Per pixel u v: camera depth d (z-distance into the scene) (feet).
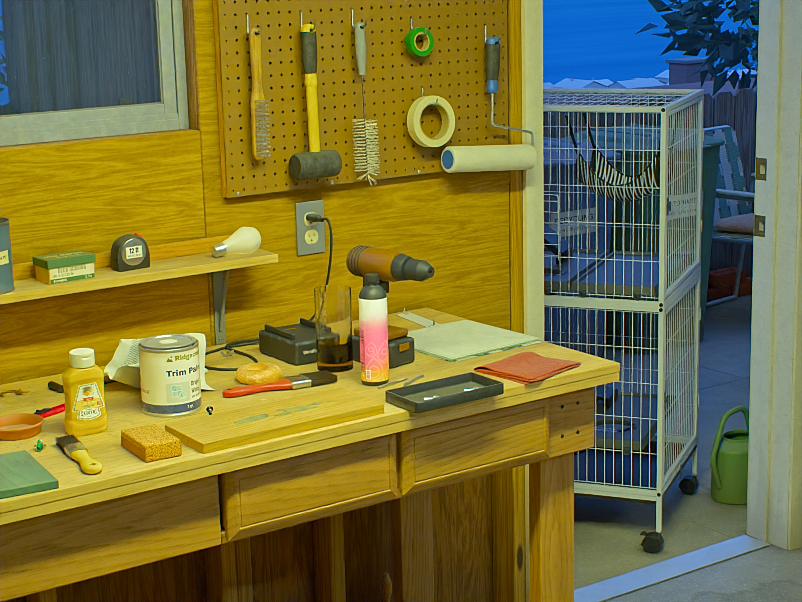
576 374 9.902
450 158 11.419
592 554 14.750
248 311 10.936
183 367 9.127
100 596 10.972
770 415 14.650
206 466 8.457
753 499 15.004
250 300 10.931
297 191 11.004
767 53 14.058
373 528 12.260
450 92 11.528
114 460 8.405
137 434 8.530
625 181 15.268
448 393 9.475
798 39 13.747
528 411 9.817
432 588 11.967
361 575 12.268
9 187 9.790
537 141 12.136
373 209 11.401
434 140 11.317
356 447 9.094
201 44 10.389
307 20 10.732
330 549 11.743
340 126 11.027
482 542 12.937
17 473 8.089
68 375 8.741
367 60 11.065
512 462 9.814
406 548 11.755
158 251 10.414
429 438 9.395
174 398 9.139
